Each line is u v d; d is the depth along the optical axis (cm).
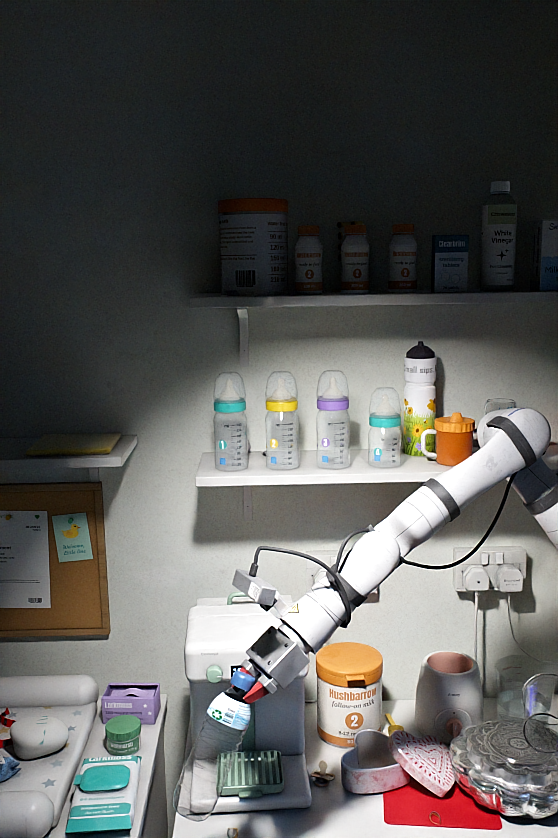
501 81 157.7
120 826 132.9
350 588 123.5
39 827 130.3
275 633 124.8
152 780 160.7
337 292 156.4
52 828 135.9
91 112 156.8
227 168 159.4
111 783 139.0
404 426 164.7
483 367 168.1
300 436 169.8
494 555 172.3
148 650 177.9
